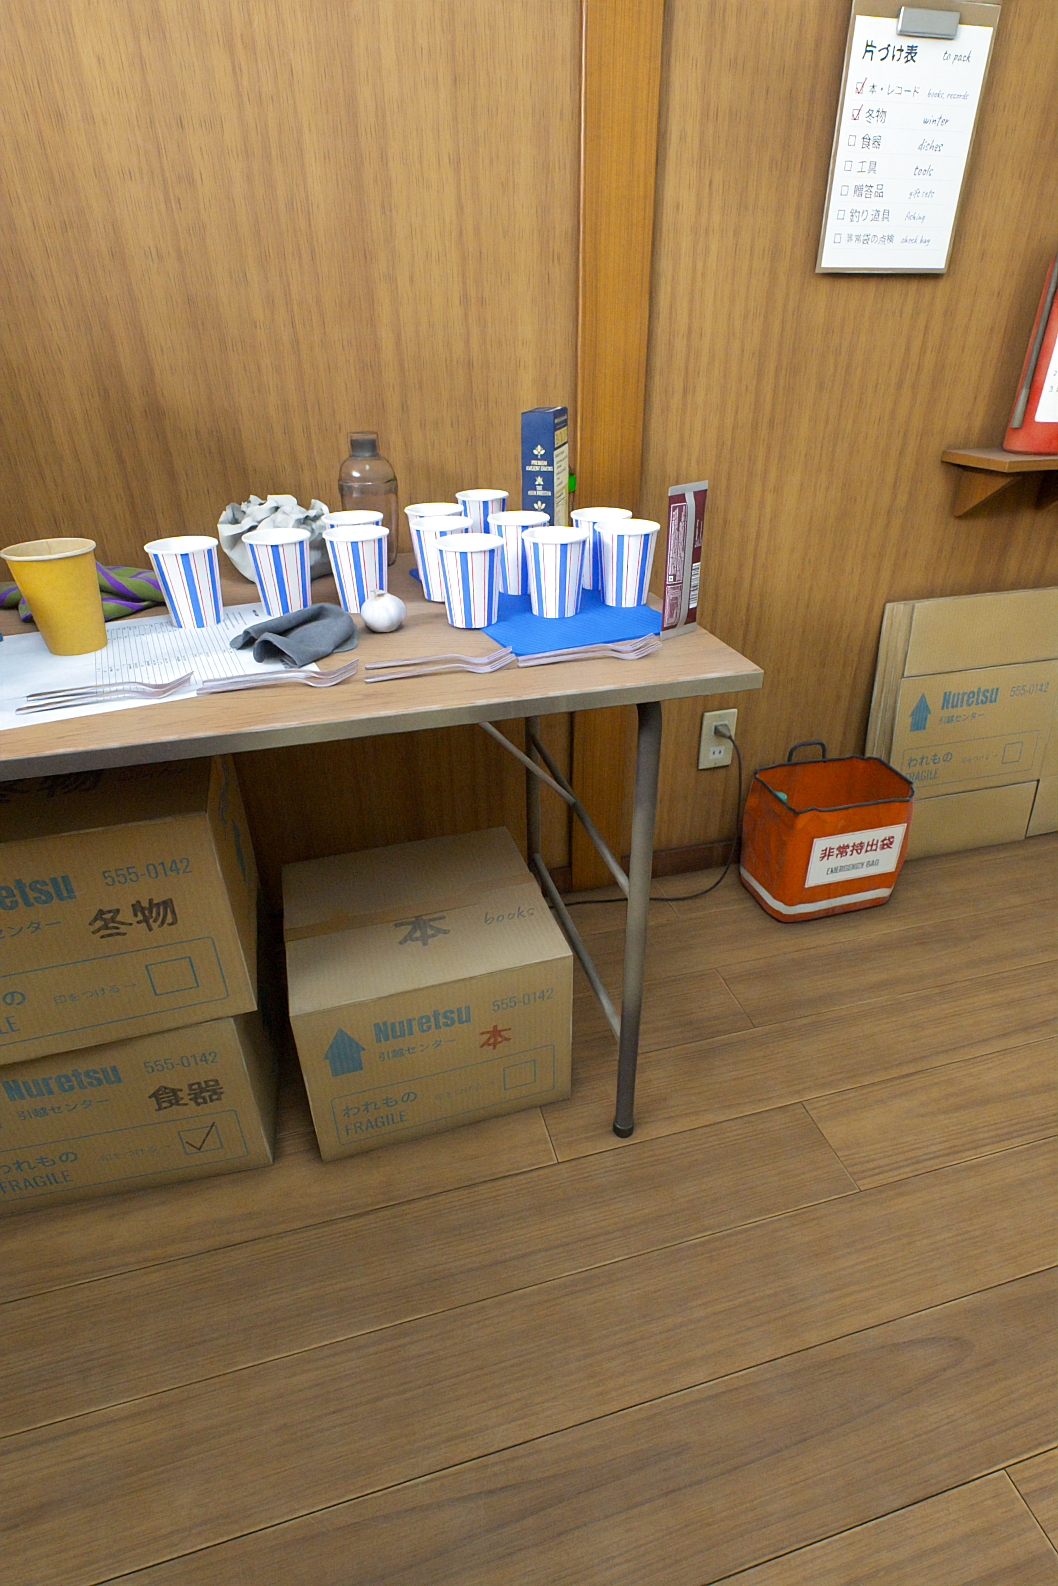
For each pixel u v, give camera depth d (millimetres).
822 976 1514
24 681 810
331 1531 816
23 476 1130
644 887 979
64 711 743
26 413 1096
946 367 1412
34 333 1057
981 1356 949
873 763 1697
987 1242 1068
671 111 1124
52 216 1006
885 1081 1300
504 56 1047
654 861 1768
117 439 1139
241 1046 1061
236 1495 843
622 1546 804
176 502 1196
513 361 1225
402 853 1347
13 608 1035
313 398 1178
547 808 1642
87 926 906
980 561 1630
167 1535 815
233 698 766
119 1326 989
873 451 1452
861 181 1216
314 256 1097
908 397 1420
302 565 969
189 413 1146
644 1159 1182
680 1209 1113
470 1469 860
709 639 900
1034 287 1384
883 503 1508
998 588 1675
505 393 1243
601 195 1137
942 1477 849
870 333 1348
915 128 1201
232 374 1137
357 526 1011
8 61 932
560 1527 817
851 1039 1378
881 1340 966
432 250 1129
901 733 1699
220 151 1019
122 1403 918
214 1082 1076
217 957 977
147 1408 912
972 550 1612
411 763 1510
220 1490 846
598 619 956
